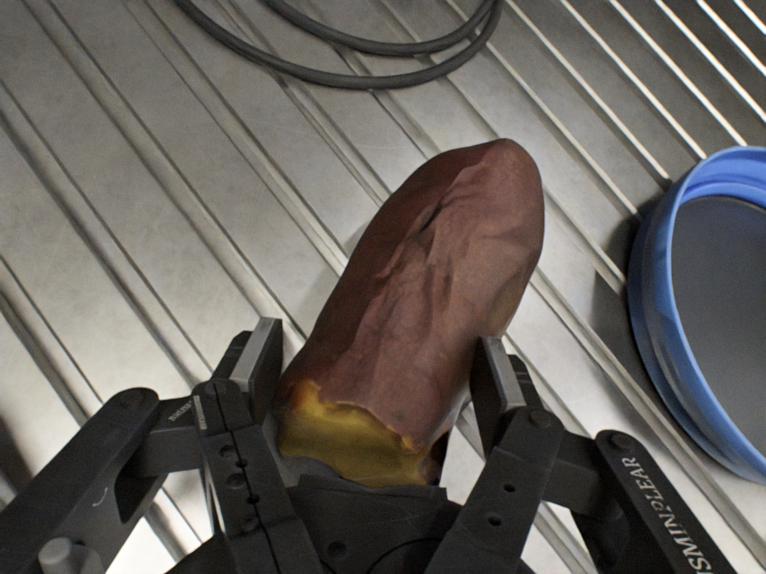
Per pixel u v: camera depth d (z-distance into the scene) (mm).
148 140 218
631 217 266
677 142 288
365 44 246
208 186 209
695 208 271
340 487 99
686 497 219
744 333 248
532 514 88
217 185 210
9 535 81
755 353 246
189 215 216
